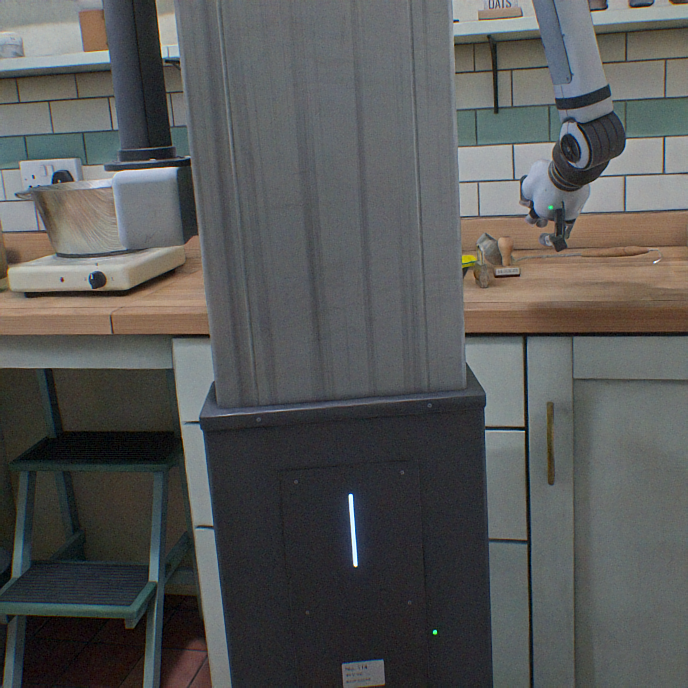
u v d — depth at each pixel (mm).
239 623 903
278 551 888
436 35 799
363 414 859
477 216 1827
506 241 1517
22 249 2046
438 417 868
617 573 1390
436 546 901
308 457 867
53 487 2213
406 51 800
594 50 1087
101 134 1949
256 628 906
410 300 855
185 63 787
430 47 801
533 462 1364
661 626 1396
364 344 861
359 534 888
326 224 831
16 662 1833
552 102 1738
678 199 1735
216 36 784
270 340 853
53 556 1977
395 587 905
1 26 1941
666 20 1494
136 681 1881
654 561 1372
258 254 832
